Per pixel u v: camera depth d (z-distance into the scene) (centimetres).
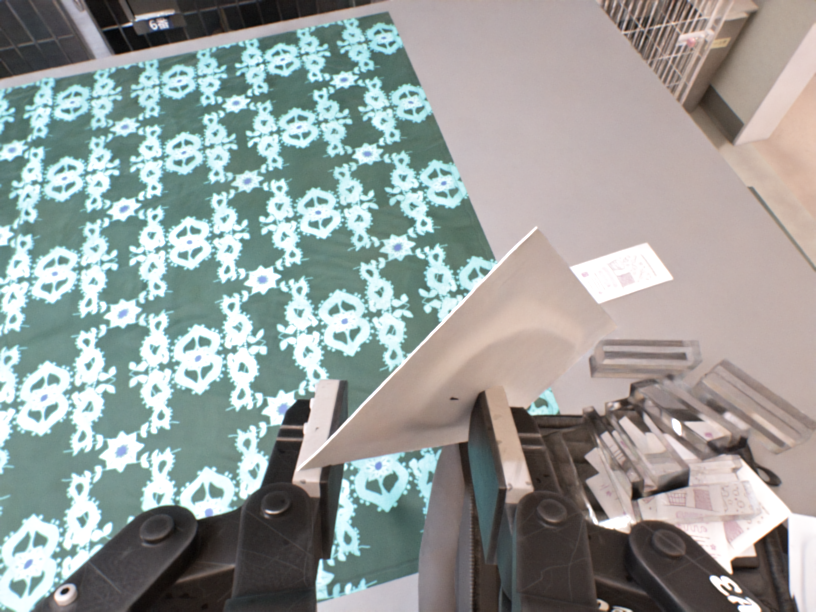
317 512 9.6
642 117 77.5
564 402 56.2
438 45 88.3
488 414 11.7
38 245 70.2
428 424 11.9
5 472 54.8
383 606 47.3
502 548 9.9
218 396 58.2
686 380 56.8
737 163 176.5
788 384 56.0
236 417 56.9
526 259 8.5
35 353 61.9
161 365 60.4
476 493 12.2
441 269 65.3
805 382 56.0
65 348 62.1
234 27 169.7
